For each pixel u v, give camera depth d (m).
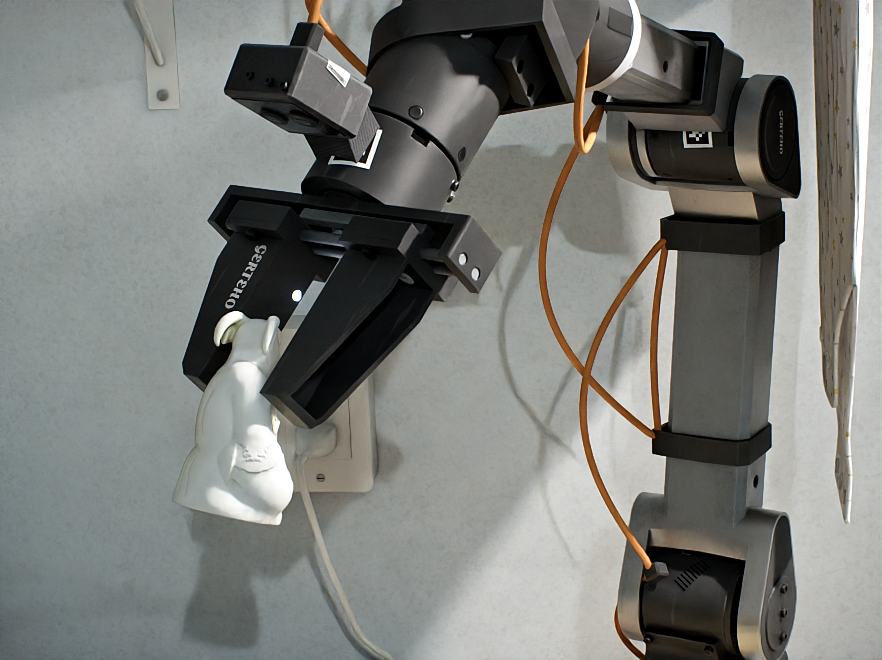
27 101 1.320
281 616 1.391
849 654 1.348
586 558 1.353
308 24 0.797
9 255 1.348
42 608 1.412
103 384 1.364
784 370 1.304
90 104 1.315
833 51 1.002
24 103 1.320
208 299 0.828
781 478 1.323
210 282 0.835
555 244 1.301
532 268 1.307
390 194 0.803
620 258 1.298
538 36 0.837
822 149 1.059
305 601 1.386
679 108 1.017
